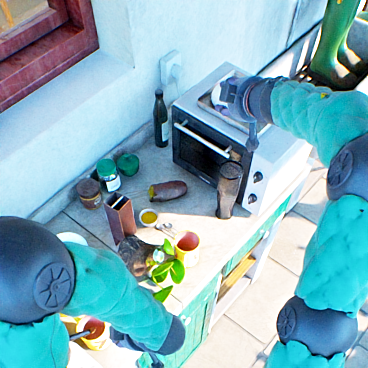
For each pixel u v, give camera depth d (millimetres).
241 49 1601
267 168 1068
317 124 461
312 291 433
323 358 437
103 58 1209
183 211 1289
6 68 1061
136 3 1046
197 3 1230
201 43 1369
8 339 295
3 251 266
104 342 1039
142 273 1153
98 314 392
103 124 1230
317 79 2018
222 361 1982
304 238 2311
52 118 1094
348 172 383
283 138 1085
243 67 1703
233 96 721
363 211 389
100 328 1093
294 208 2410
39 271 278
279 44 1839
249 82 706
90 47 1195
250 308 2111
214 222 1269
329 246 410
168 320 549
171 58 1252
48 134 1083
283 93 578
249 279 2109
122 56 1188
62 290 303
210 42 1406
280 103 573
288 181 1287
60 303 307
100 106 1173
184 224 1266
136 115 1329
